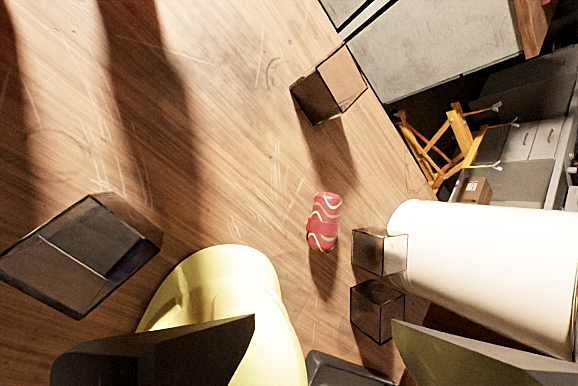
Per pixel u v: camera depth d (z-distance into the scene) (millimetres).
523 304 291
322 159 386
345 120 411
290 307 363
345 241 425
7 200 197
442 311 1346
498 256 320
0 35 191
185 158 271
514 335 319
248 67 308
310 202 376
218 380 88
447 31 1061
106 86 229
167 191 262
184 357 72
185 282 259
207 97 282
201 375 79
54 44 208
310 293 385
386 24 1186
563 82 1981
